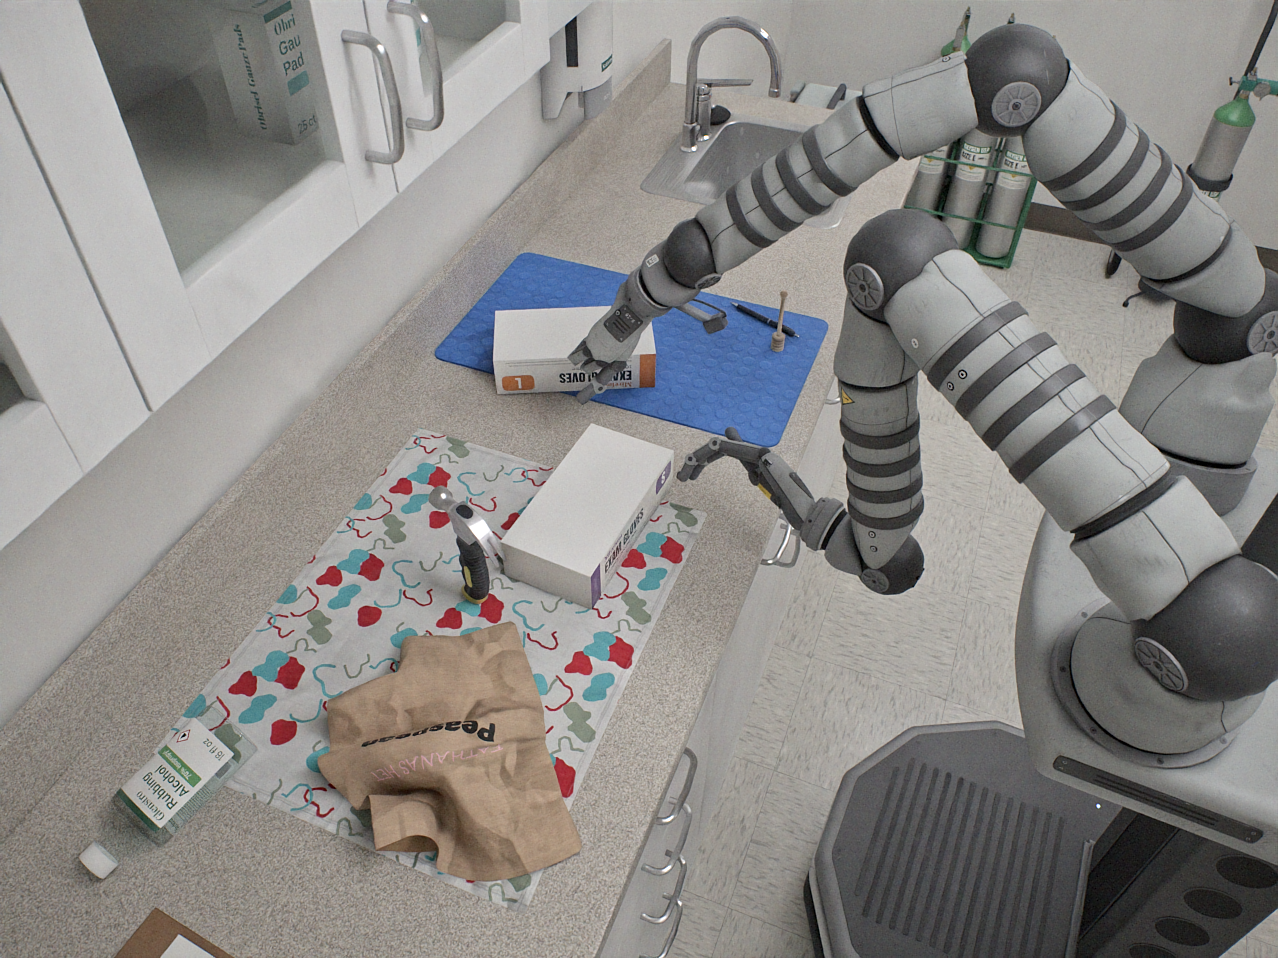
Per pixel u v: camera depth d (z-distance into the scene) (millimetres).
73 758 1062
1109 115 936
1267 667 742
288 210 724
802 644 2270
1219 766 901
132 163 580
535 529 1215
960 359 829
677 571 1252
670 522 1311
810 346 1574
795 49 3442
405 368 1507
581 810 1027
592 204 1894
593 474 1283
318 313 1328
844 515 1136
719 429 1436
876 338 911
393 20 779
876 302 873
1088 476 784
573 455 1308
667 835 1366
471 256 1608
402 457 1400
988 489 2620
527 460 1395
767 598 1764
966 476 2655
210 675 1143
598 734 1089
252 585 1238
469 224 1653
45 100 516
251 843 1001
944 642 2273
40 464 577
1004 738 1806
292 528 1305
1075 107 919
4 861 986
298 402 1340
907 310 851
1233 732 900
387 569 1255
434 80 795
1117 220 984
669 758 1069
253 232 699
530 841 971
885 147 980
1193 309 1078
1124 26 3006
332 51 721
